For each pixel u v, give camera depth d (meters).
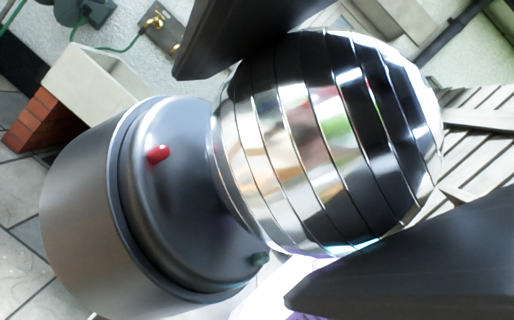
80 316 1.030
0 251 0.998
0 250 1.001
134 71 1.711
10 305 0.900
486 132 0.993
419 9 1.644
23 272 1.002
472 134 1.054
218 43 0.071
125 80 1.698
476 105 1.147
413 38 1.676
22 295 0.945
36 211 1.226
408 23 1.660
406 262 0.054
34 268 1.039
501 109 1.029
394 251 0.061
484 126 0.986
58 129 1.537
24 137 1.365
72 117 1.553
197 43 0.067
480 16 1.654
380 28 1.850
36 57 1.752
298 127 0.062
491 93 1.135
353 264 0.064
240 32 0.071
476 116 1.060
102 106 1.317
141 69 1.764
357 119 0.060
